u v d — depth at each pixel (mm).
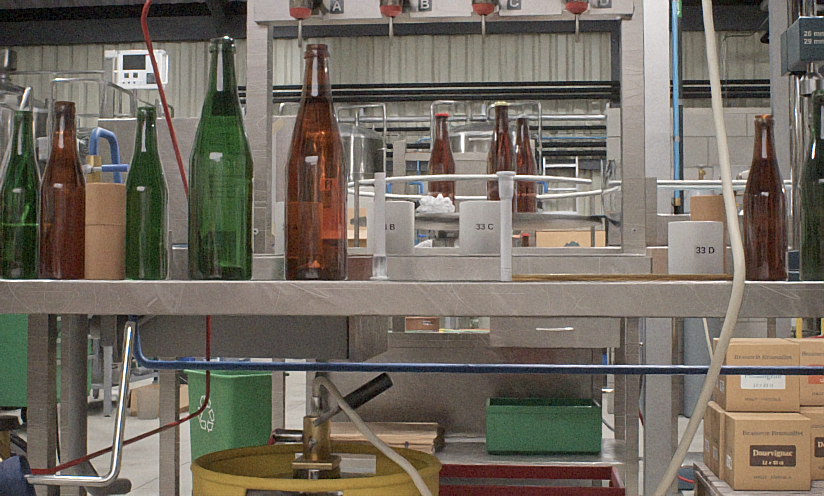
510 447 4098
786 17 7590
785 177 7560
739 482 3955
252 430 4452
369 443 4116
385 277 1488
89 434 6509
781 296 1279
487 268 1659
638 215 1826
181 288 1353
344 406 1720
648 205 2228
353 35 14154
